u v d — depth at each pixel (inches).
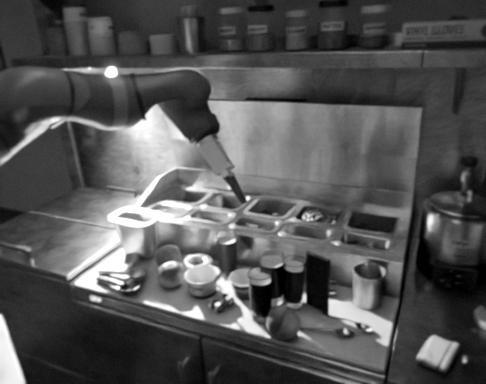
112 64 57.10
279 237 51.63
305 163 59.27
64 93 35.11
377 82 53.23
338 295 47.10
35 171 95.60
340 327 42.23
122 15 65.96
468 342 39.41
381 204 57.02
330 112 52.36
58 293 53.94
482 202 46.25
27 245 60.09
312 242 50.07
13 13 80.94
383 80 52.85
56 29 62.71
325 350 39.42
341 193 58.91
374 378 37.26
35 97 33.57
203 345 44.55
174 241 58.15
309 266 43.53
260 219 56.43
